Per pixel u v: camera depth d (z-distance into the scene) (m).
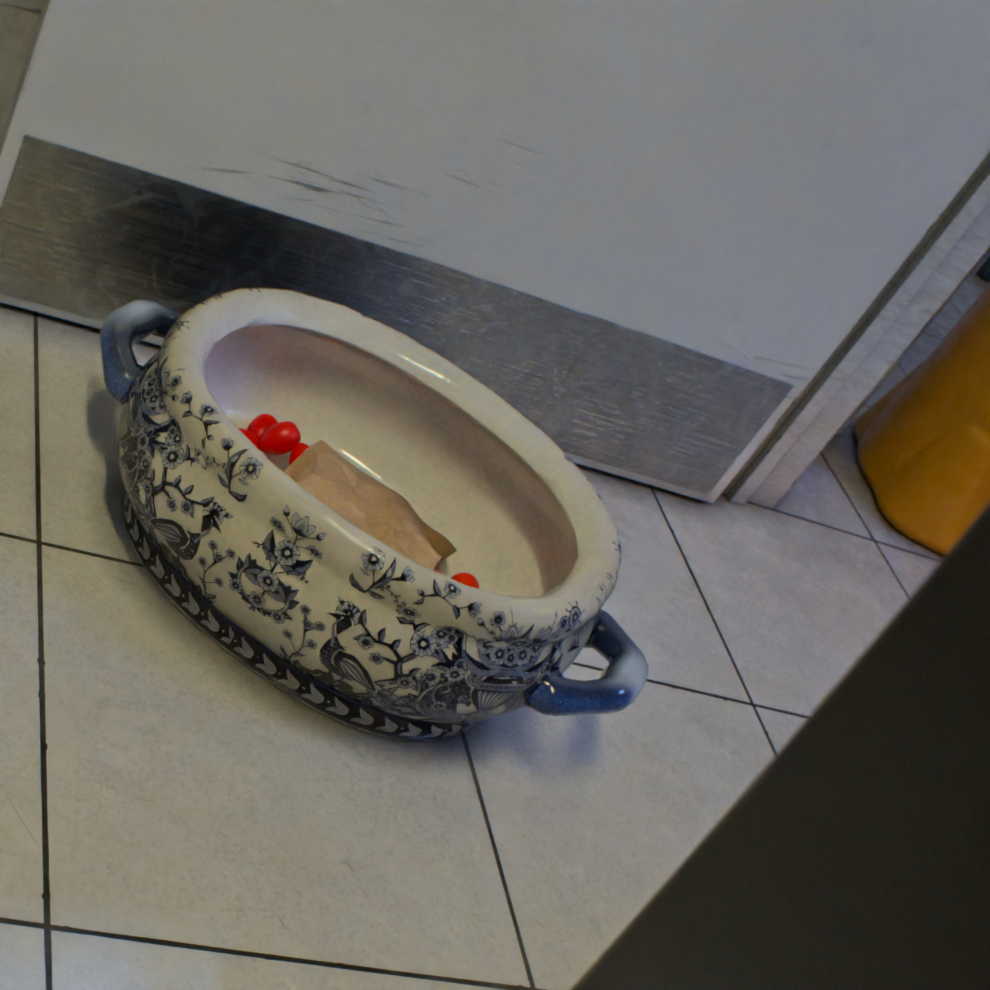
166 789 1.123
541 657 1.181
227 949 1.038
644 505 1.734
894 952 0.297
